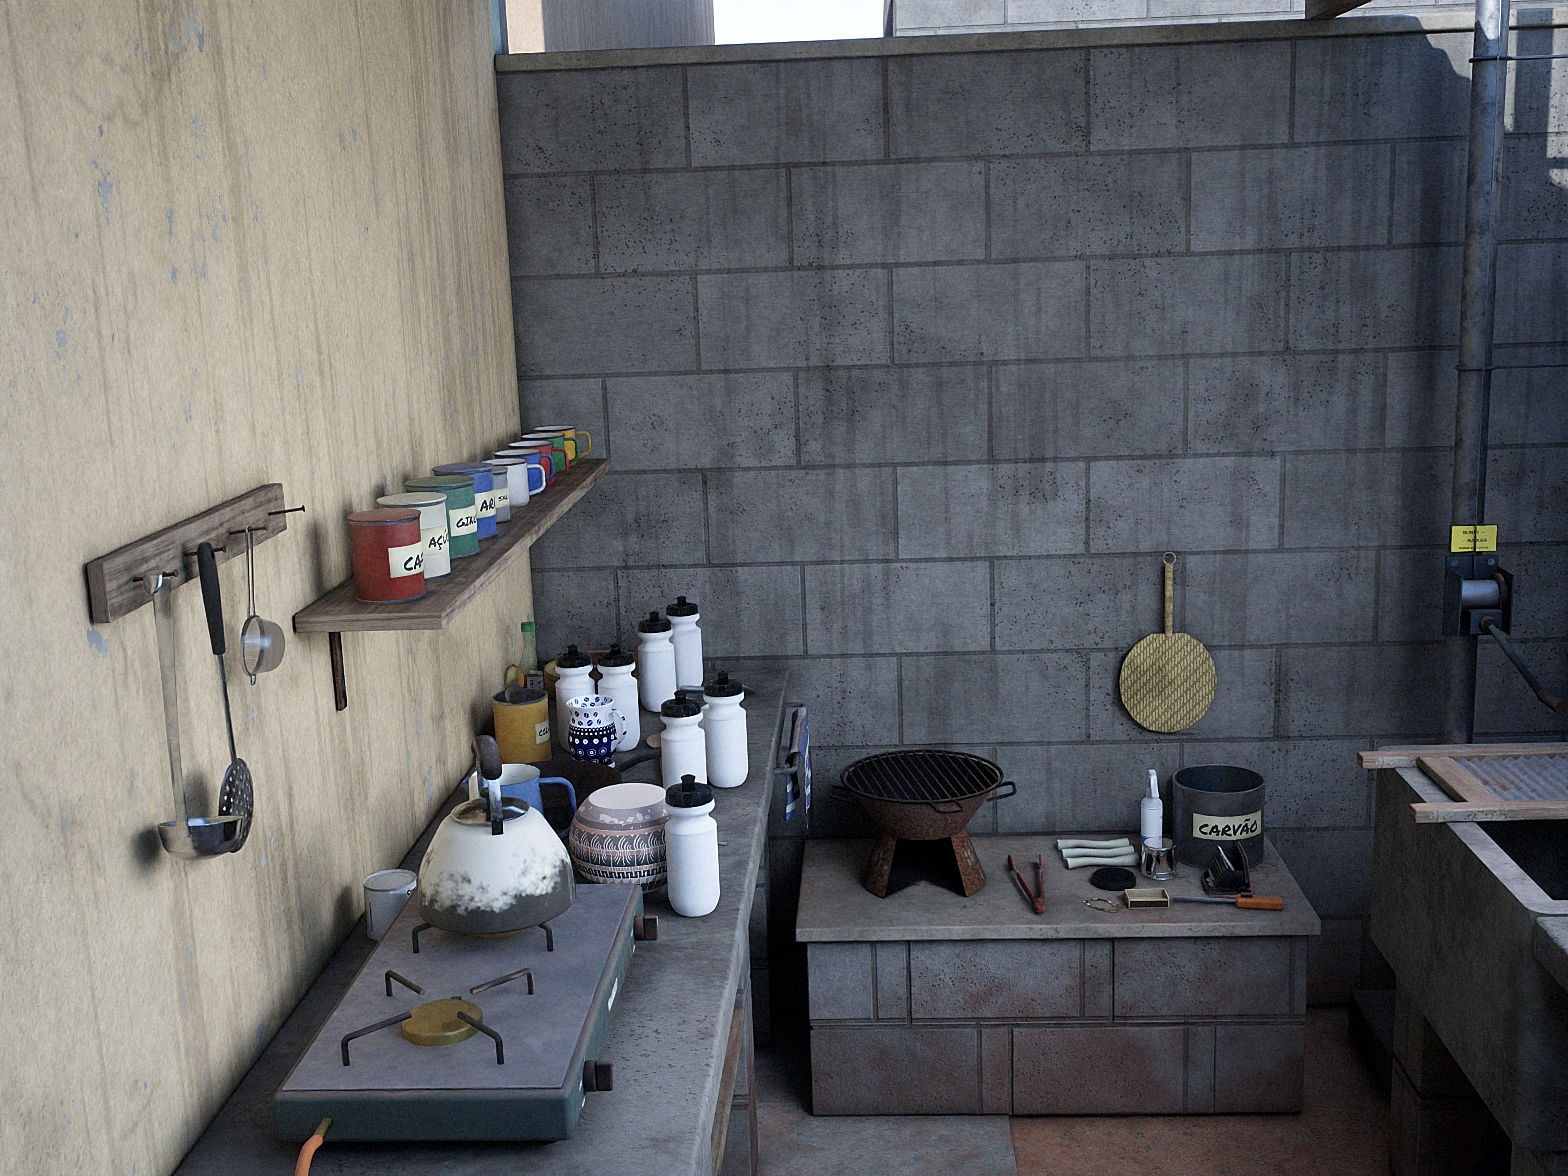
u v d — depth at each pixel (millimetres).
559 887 2138
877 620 3716
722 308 3589
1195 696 3685
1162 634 3660
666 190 3543
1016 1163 3273
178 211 1891
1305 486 3606
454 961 2104
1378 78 3424
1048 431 3609
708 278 3577
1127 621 3688
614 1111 1888
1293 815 3762
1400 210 3476
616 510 3693
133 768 1743
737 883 2527
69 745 1607
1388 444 3578
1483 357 3231
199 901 1900
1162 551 3651
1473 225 3207
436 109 3024
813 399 3620
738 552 3699
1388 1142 3296
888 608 3709
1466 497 3309
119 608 1671
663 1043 2041
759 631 3735
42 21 1591
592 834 2429
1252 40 3421
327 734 2349
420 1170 1784
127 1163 1706
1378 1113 3402
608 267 3583
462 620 3118
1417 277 3503
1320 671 3690
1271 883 3477
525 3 4822
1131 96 3456
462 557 2561
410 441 2802
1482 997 2518
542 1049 1869
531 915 2106
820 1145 3348
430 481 2570
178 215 1891
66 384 1620
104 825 1675
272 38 2203
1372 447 3581
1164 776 3758
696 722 2814
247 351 2087
